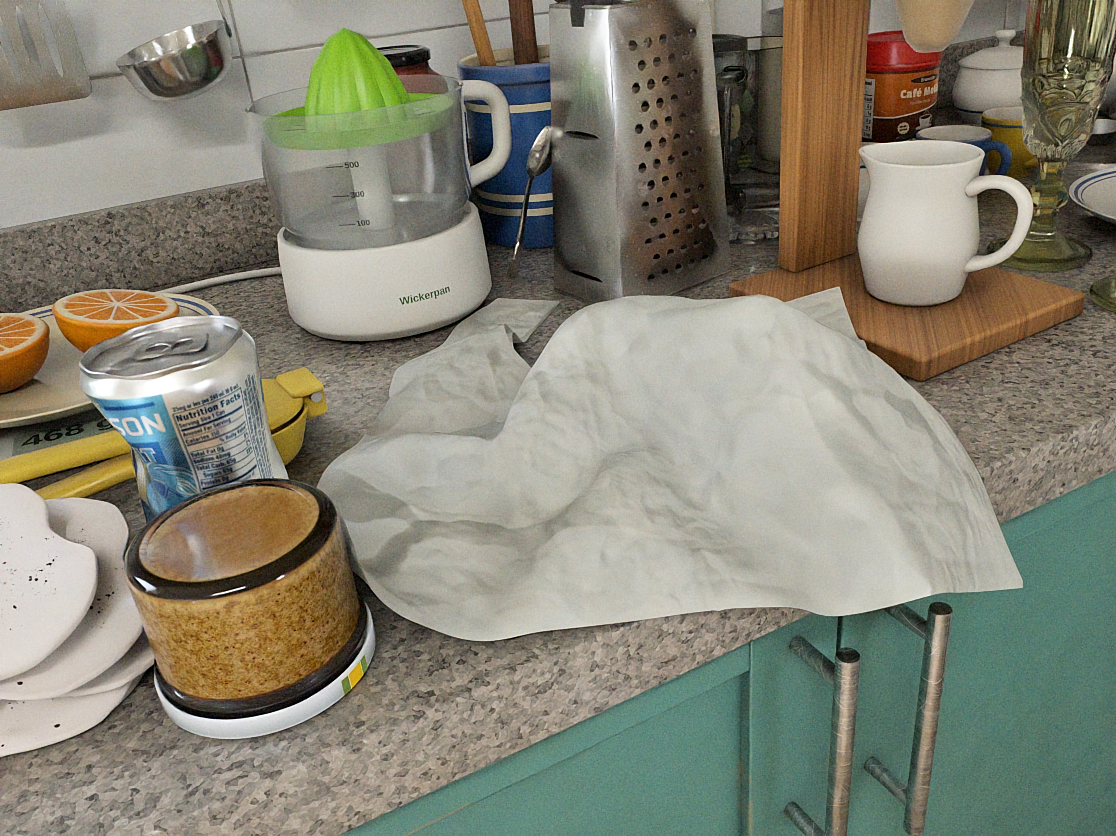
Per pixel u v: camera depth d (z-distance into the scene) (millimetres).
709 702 511
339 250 638
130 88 779
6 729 357
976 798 706
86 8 744
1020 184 558
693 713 508
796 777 565
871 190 598
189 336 406
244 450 401
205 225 827
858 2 618
